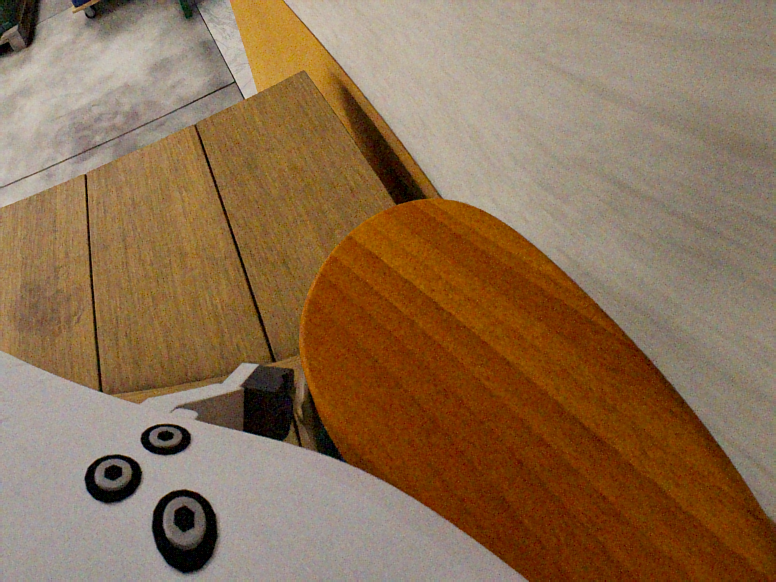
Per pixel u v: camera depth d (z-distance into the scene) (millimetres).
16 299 407
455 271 69
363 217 335
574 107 155
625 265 167
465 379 57
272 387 88
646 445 51
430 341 62
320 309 77
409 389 58
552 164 176
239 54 2077
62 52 2817
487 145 225
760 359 150
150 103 2065
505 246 67
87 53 2673
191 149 486
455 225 75
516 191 207
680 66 124
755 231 131
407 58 311
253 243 365
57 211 490
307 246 340
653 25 124
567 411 53
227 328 311
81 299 384
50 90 2516
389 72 355
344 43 448
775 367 148
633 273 166
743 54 115
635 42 129
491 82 205
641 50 129
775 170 122
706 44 118
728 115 122
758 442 167
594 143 154
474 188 253
